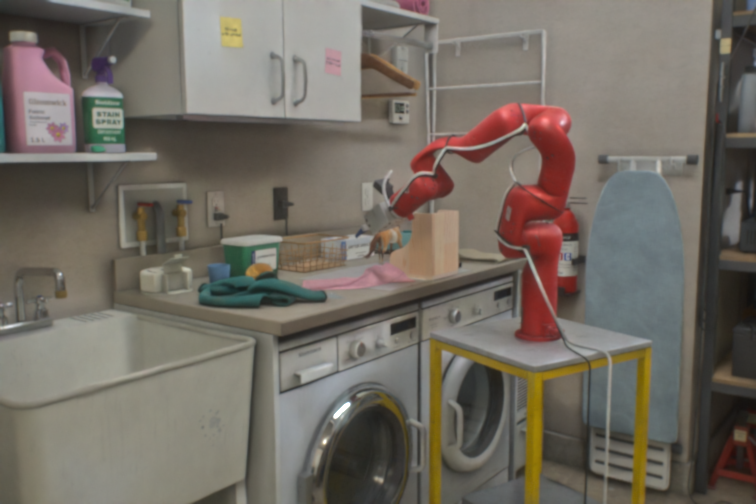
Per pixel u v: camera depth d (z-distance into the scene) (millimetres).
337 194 2911
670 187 2780
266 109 2134
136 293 2078
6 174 1878
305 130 2738
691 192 2738
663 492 2879
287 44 2181
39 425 1339
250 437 1833
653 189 2669
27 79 1737
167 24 1918
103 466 1458
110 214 2122
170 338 1956
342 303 1928
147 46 1976
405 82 2431
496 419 2669
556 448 3157
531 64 3056
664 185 2644
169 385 1560
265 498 1825
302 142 2730
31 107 1748
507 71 3123
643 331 2758
